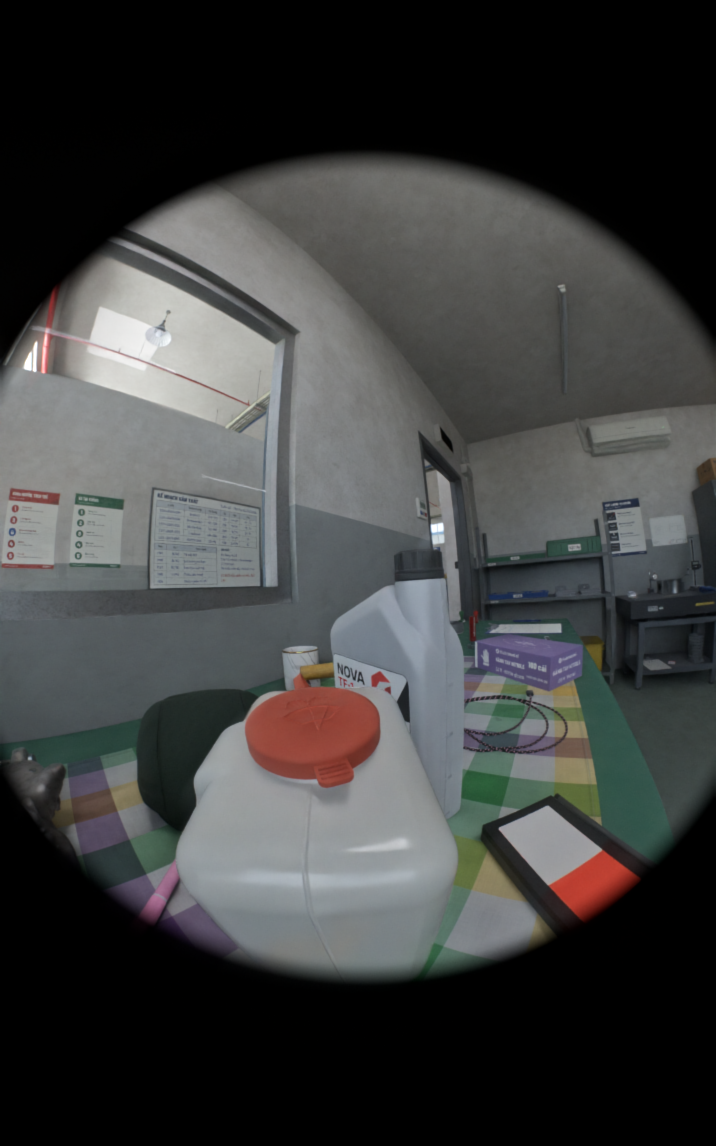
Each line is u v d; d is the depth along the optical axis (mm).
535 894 93
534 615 2754
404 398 1654
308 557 849
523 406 2328
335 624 294
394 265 1016
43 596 309
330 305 1046
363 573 1087
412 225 766
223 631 594
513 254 848
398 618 213
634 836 111
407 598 211
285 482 829
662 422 1735
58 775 124
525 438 2802
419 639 199
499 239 776
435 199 609
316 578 870
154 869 117
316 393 932
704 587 1369
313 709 103
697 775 585
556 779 223
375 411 1299
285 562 809
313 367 924
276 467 803
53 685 286
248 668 636
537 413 2420
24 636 258
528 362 1713
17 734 207
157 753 184
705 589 1361
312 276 940
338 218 725
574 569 2521
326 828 59
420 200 622
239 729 107
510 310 1251
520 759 277
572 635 854
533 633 978
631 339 1177
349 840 55
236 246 583
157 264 412
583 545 2155
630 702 1503
